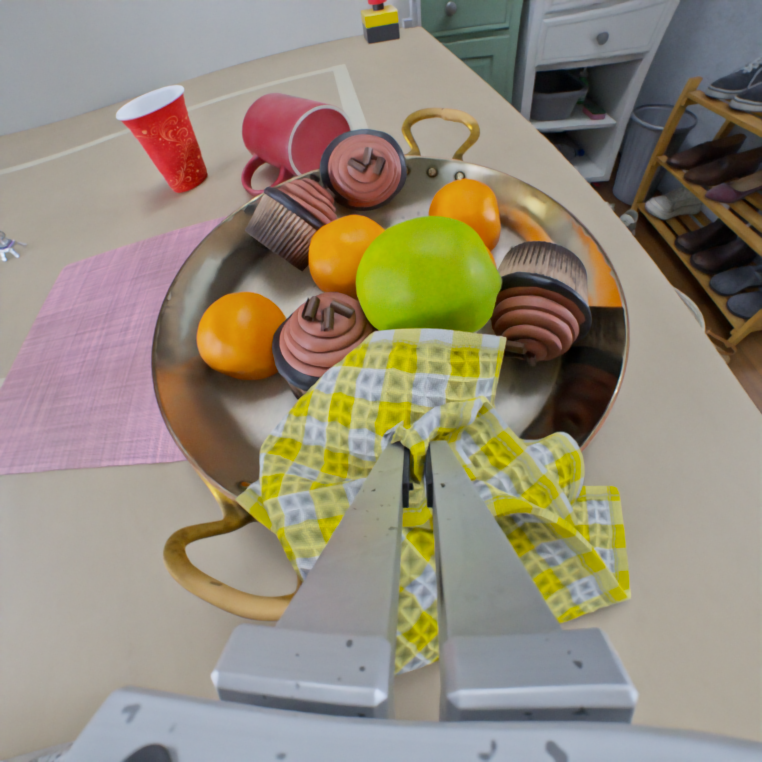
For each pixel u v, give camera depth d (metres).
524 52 1.029
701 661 0.149
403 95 0.493
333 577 0.072
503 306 0.207
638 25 0.967
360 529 0.090
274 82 0.610
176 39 0.674
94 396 0.278
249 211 0.301
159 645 0.182
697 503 0.184
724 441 0.199
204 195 0.413
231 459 0.204
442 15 0.897
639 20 0.958
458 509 0.097
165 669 0.176
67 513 0.230
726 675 0.146
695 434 0.204
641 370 0.231
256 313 0.220
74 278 0.372
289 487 0.156
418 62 0.574
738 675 0.145
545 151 0.375
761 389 0.976
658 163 1.185
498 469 0.157
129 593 0.199
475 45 0.964
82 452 0.252
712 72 1.157
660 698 0.145
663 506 0.187
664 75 1.326
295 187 0.258
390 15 0.633
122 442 0.252
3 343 0.339
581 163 1.490
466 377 0.159
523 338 0.204
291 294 0.297
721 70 1.130
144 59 0.691
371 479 0.119
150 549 0.212
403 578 0.138
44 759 0.152
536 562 0.151
